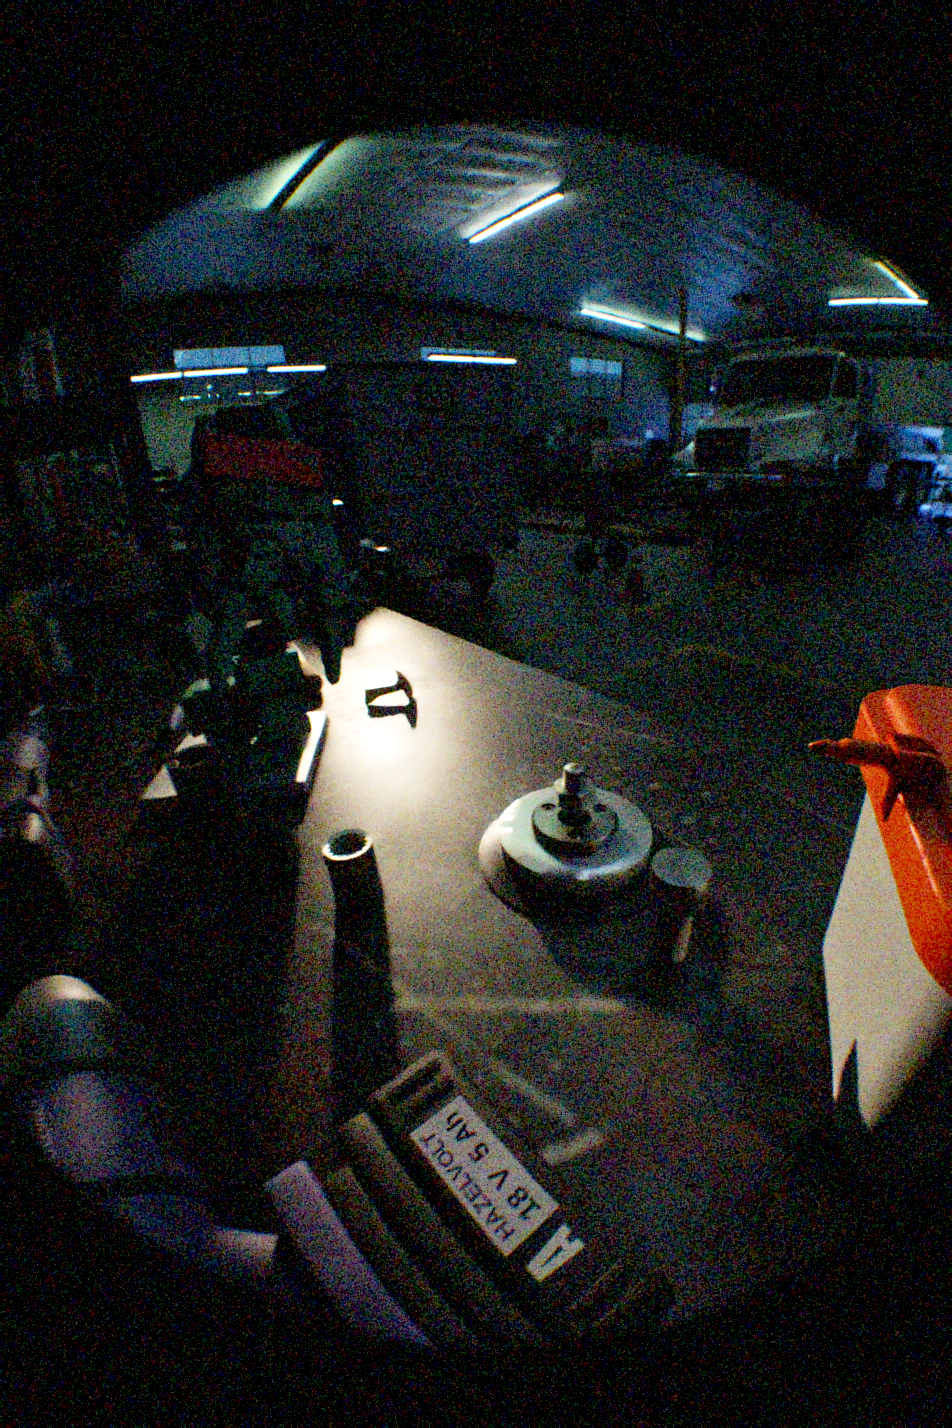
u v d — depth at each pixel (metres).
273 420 0.308
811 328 12.834
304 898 0.356
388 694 0.660
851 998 0.216
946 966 0.122
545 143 5.361
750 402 8.476
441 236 8.470
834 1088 0.212
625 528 5.247
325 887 0.365
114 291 0.859
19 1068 0.166
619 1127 0.218
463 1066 0.249
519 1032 0.263
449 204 7.181
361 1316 0.112
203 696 0.464
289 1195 0.142
